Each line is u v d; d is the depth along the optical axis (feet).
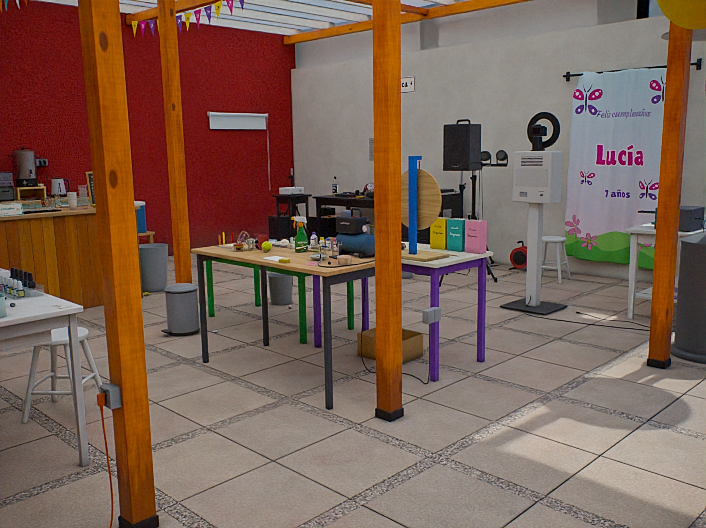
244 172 32.576
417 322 18.172
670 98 13.334
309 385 13.504
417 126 28.755
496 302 20.283
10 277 11.142
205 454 10.552
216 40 30.692
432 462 10.165
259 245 14.296
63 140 26.352
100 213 7.789
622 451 10.427
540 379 13.635
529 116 25.031
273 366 14.722
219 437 11.160
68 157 26.557
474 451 10.497
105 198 7.650
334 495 9.243
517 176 18.985
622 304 19.791
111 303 7.905
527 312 19.027
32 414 12.306
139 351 8.111
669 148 13.469
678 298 14.990
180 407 12.486
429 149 28.471
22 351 16.172
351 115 31.381
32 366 11.879
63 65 26.051
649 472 9.767
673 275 13.945
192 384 13.689
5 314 9.314
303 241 13.856
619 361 14.683
